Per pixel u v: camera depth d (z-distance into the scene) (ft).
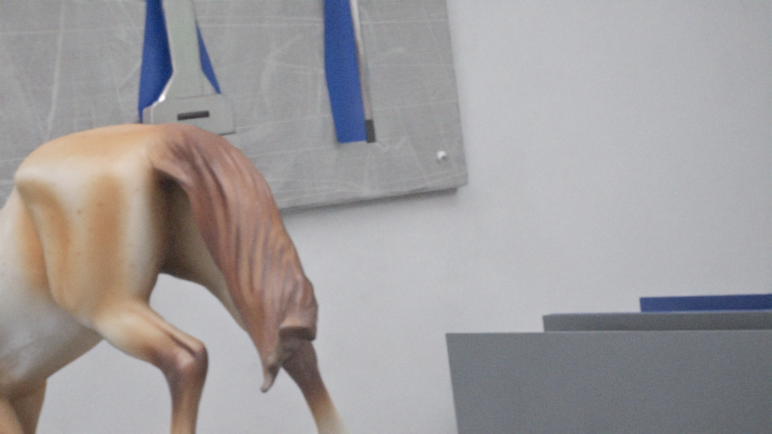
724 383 3.562
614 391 3.800
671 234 4.934
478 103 4.652
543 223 4.734
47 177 1.964
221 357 4.280
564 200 4.769
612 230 4.840
